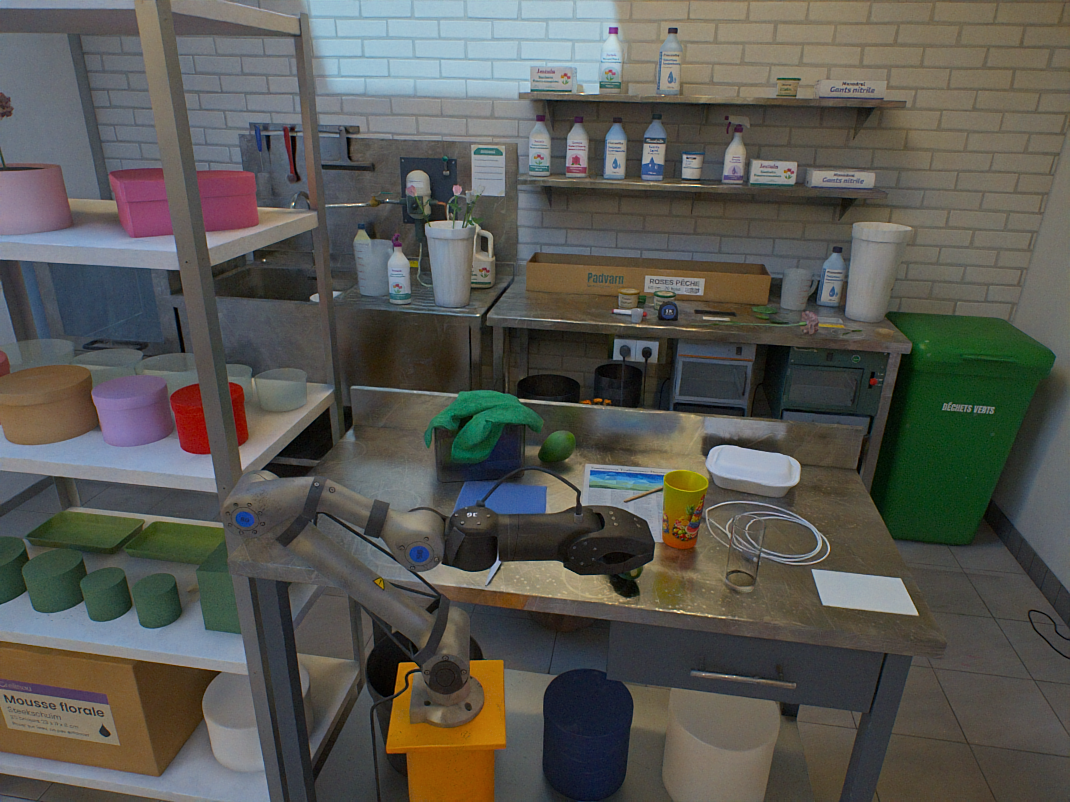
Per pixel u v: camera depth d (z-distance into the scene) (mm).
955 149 2901
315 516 976
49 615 1650
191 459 1419
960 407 2714
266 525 938
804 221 3093
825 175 2811
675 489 1299
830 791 1916
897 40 2792
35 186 1289
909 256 3078
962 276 3079
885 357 2602
